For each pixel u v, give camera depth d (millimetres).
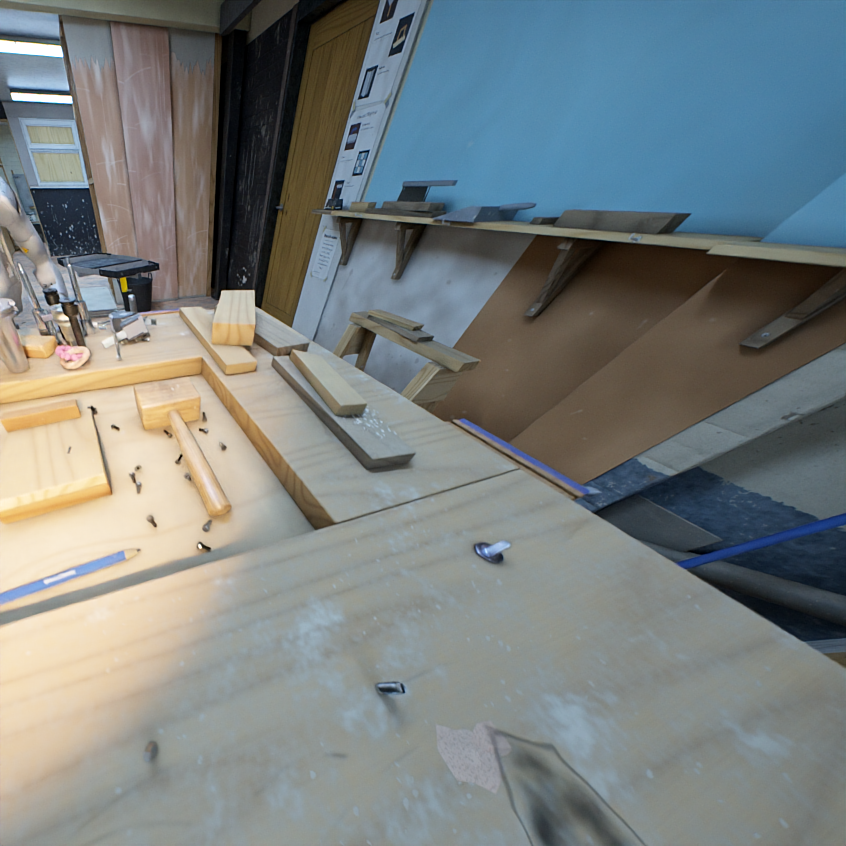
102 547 332
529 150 1096
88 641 224
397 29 1386
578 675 207
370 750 180
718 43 753
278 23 2058
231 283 3685
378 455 350
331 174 2047
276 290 2978
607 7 884
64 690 202
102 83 2424
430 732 186
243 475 415
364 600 246
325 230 2067
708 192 808
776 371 714
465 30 1182
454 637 225
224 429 495
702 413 818
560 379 1161
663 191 868
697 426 833
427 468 361
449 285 1445
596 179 973
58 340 645
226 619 235
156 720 191
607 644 221
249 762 177
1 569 314
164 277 3621
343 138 1776
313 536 291
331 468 362
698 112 795
